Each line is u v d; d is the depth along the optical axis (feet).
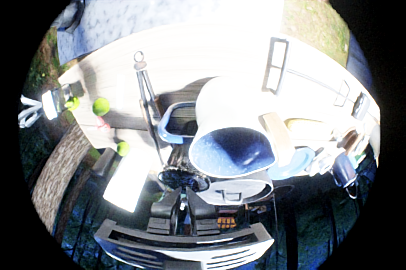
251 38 0.497
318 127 0.676
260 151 0.490
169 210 0.279
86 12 0.397
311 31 1.363
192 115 0.930
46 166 1.717
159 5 0.573
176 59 0.648
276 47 0.492
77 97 0.882
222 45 0.560
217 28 0.492
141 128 1.104
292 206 10.432
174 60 0.653
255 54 0.559
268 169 1.222
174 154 0.664
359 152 0.766
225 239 0.204
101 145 1.526
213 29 0.499
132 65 0.681
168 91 0.810
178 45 0.585
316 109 0.685
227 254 0.166
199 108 0.575
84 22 0.493
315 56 0.423
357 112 0.426
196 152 0.509
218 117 0.385
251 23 0.628
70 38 0.567
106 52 0.590
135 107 0.936
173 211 0.310
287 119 0.820
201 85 0.755
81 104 0.972
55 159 2.245
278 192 5.692
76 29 0.512
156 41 0.567
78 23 0.448
